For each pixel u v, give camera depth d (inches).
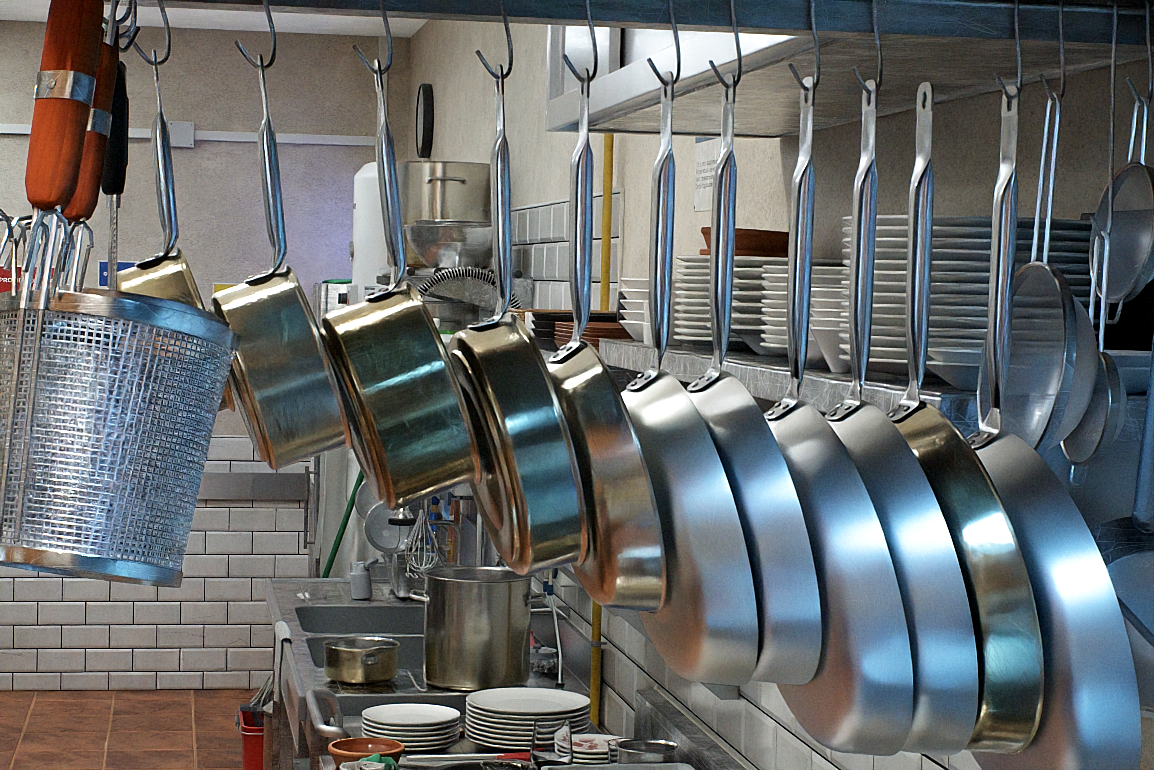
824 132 135.86
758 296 115.22
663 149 73.40
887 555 69.28
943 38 75.74
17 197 370.75
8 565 45.58
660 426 70.82
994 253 75.55
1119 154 93.24
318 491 317.32
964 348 84.80
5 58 369.21
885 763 121.53
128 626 377.54
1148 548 77.88
